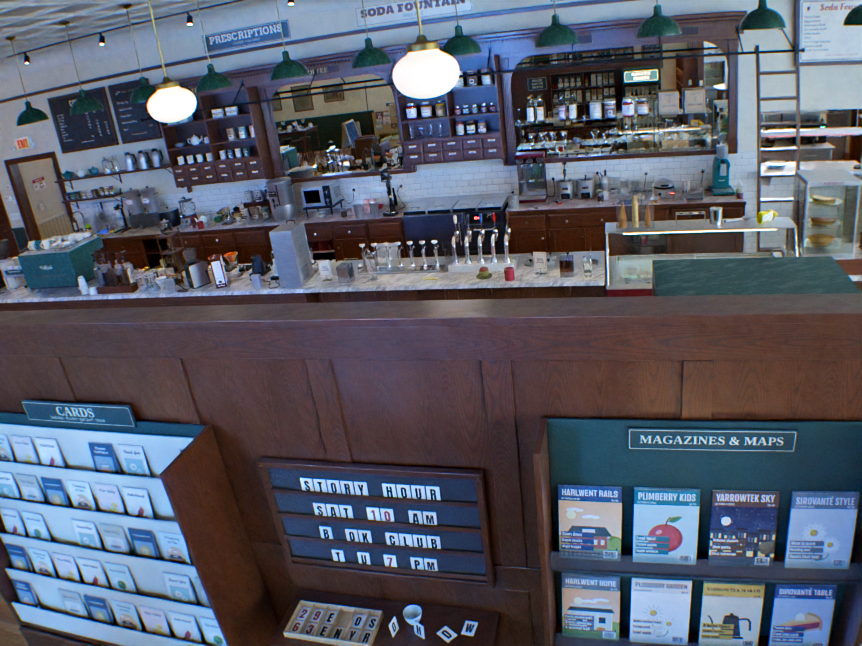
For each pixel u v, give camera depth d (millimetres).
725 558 2058
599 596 2292
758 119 6160
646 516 2094
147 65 8460
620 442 2037
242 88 7974
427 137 7826
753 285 2240
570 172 7736
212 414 2452
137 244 8943
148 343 2369
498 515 2299
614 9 6862
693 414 1953
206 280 6333
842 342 1746
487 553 2343
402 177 8277
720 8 6586
